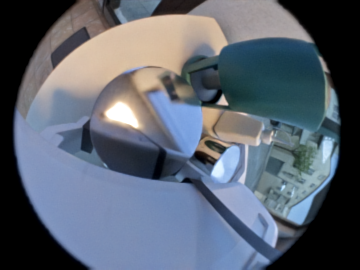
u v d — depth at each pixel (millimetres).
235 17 101
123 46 79
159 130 56
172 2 142
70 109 67
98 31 453
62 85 53
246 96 67
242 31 123
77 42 366
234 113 165
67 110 65
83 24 275
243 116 149
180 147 66
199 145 125
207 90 141
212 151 108
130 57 88
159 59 106
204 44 131
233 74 66
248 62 51
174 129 61
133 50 87
